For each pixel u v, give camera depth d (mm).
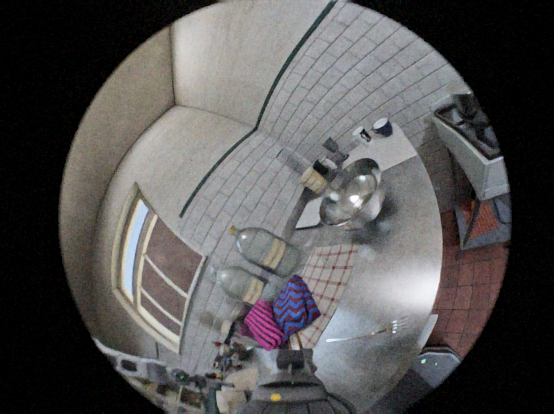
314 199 758
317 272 379
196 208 593
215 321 493
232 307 564
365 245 271
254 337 278
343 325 175
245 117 719
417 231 139
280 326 275
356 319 162
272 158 818
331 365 96
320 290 315
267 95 489
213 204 636
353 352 96
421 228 131
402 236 176
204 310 489
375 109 303
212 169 652
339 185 414
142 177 403
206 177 633
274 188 784
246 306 584
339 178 406
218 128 702
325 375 75
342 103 387
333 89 325
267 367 179
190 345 311
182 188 569
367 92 236
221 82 367
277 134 803
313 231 561
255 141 793
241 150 744
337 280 287
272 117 665
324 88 342
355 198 390
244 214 694
